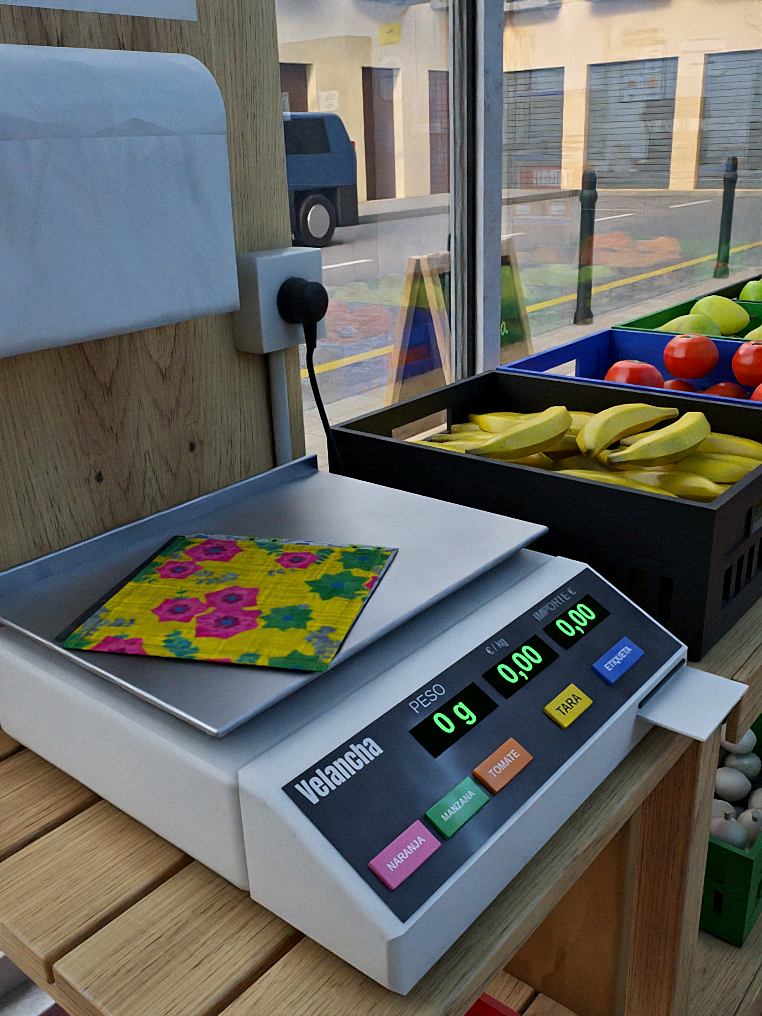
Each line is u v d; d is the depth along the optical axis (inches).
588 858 22.60
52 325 23.21
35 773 25.65
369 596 24.80
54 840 23.11
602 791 24.11
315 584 25.41
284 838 18.77
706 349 47.82
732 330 58.69
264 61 32.12
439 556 27.17
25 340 22.78
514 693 23.24
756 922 44.86
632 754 25.51
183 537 28.83
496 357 52.56
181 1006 18.50
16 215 21.91
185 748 20.50
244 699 20.48
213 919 20.56
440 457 33.84
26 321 22.68
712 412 38.70
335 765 19.86
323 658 21.76
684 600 29.28
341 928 18.45
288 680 21.15
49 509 29.27
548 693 23.65
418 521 29.73
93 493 30.41
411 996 18.53
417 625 25.14
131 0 27.80
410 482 35.35
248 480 32.23
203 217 26.04
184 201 25.42
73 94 22.35
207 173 25.78
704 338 48.20
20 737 25.84
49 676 23.67
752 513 30.70
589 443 34.20
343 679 22.73
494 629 24.79
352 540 28.49
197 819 20.83
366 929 17.90
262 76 32.19
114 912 21.03
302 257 33.39
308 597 24.70
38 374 28.02
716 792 50.26
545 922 40.36
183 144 24.97
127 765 22.21
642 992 32.84
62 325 23.41
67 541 30.03
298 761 19.76
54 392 28.56
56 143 22.22
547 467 36.00
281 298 32.77
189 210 25.62
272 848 19.18
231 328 33.47
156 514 29.44
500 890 20.57
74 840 23.09
